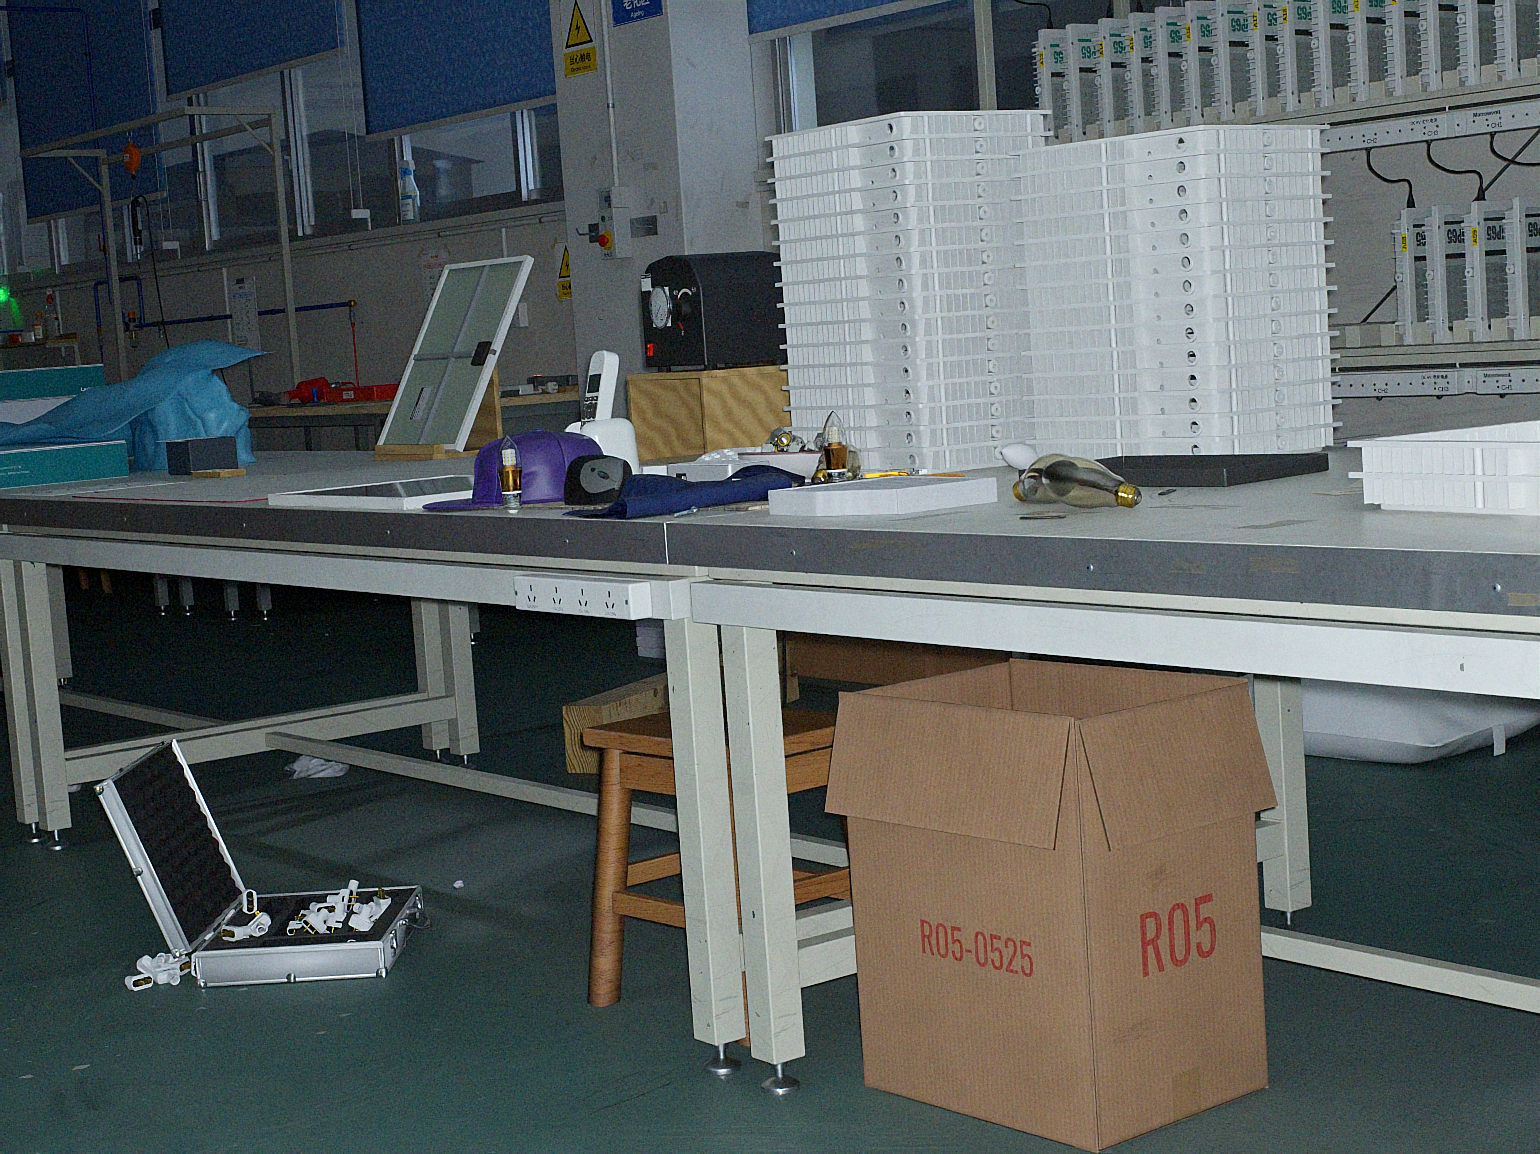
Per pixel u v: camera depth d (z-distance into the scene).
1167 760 2.798
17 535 4.843
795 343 3.813
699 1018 3.181
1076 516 2.707
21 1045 3.543
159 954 3.910
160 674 7.720
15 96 12.152
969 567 2.598
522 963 3.811
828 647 6.584
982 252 3.609
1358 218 5.799
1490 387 4.785
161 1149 3.027
